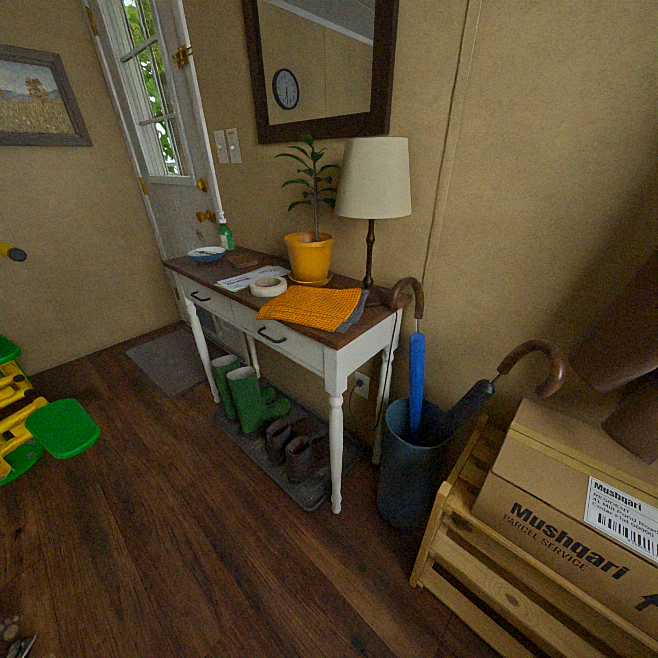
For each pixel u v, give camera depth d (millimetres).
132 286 2079
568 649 587
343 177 641
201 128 1198
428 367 917
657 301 435
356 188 620
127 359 1950
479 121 588
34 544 1008
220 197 1332
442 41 578
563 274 594
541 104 519
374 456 1232
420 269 804
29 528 1053
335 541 1000
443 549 740
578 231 553
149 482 1196
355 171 611
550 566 530
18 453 1293
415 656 766
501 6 505
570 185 535
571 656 578
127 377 1788
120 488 1176
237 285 919
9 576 930
